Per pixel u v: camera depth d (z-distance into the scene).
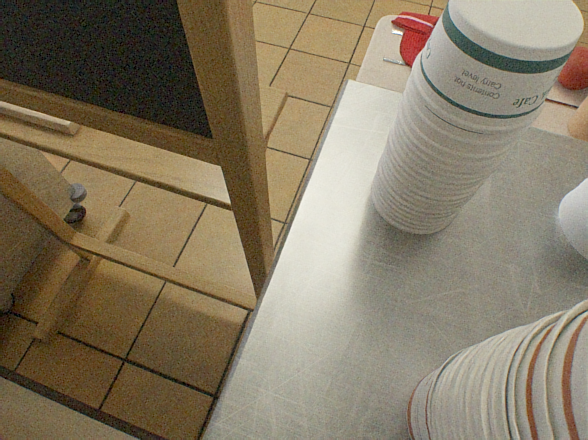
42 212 1.002
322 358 0.331
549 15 0.218
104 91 0.400
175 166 0.549
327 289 0.362
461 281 0.368
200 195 0.527
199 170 0.546
